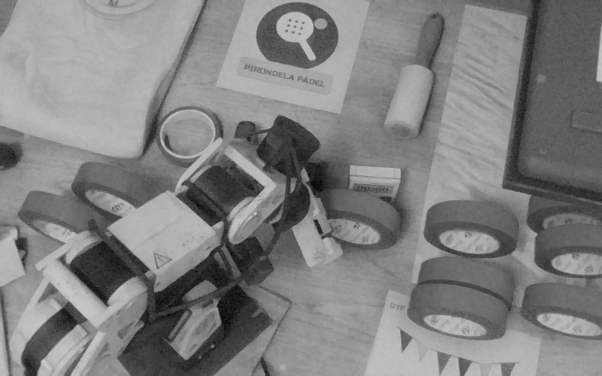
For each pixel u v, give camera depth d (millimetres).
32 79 1078
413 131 1044
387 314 961
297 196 825
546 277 982
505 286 870
